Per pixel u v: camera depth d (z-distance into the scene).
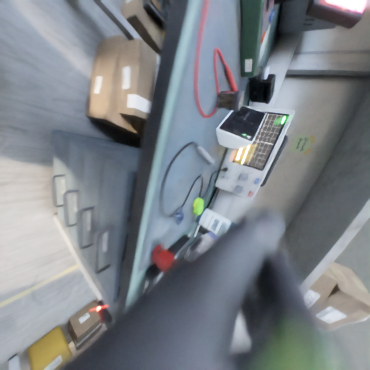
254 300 0.071
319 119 0.443
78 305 0.996
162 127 0.126
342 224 0.274
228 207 0.630
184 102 0.136
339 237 0.267
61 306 0.851
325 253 0.286
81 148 0.312
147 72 0.425
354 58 0.368
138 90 0.425
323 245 0.303
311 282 0.302
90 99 0.537
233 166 0.401
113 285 0.304
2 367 0.621
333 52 0.394
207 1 0.101
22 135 0.433
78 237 0.298
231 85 0.218
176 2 0.100
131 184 0.226
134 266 0.188
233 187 0.416
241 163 0.384
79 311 1.017
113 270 0.291
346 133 0.389
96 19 0.468
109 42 0.446
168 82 0.114
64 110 0.510
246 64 0.225
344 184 0.318
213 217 0.367
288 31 0.387
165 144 0.140
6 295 0.544
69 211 0.447
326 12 0.173
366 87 0.360
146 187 0.148
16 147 0.431
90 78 0.535
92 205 0.311
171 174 0.173
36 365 0.665
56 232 0.662
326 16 0.177
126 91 0.447
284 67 0.442
